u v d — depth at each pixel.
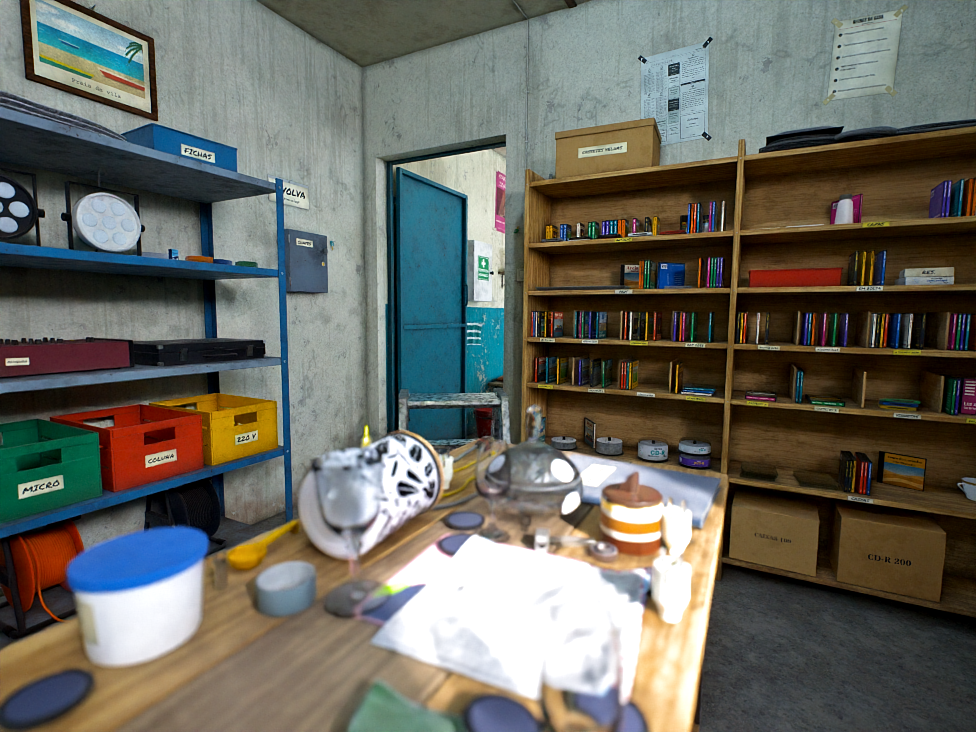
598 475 0.966
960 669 1.549
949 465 1.904
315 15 2.542
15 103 1.324
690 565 0.657
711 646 1.646
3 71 1.640
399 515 0.683
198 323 2.258
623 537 0.684
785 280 1.908
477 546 0.675
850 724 1.336
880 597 1.943
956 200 1.658
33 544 1.550
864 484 1.826
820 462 2.100
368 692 0.408
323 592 0.587
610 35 2.374
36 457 1.696
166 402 2.061
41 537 1.580
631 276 2.322
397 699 0.413
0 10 1.625
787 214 2.086
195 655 0.477
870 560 1.818
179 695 0.427
